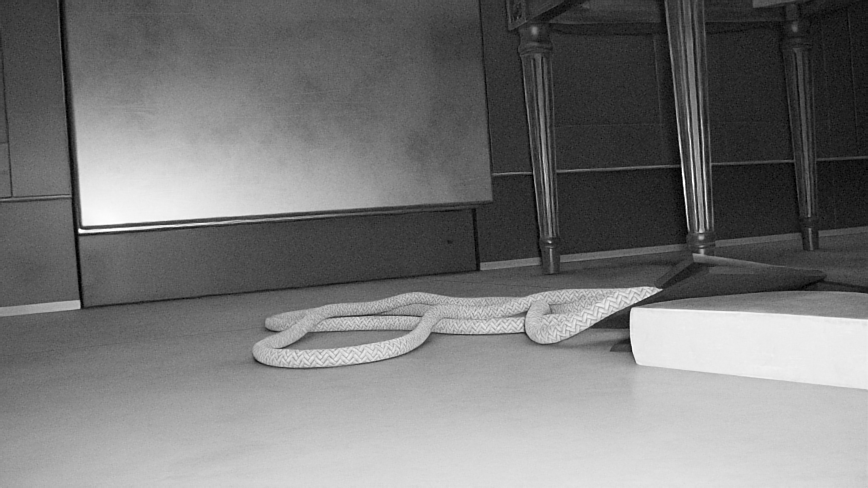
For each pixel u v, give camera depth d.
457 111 1.310
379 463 0.279
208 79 1.165
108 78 1.115
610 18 1.180
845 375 0.337
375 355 0.497
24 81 1.088
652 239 1.544
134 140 1.127
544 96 1.157
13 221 1.140
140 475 0.284
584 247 1.488
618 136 1.440
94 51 1.109
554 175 1.164
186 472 0.284
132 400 0.428
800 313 0.355
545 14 1.105
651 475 0.244
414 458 0.282
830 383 0.342
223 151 1.172
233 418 0.367
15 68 1.084
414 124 1.282
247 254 1.267
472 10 1.321
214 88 1.168
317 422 0.348
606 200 1.507
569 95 1.413
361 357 0.493
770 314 0.362
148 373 0.518
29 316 1.093
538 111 1.157
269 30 1.199
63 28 1.144
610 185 1.510
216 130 1.169
